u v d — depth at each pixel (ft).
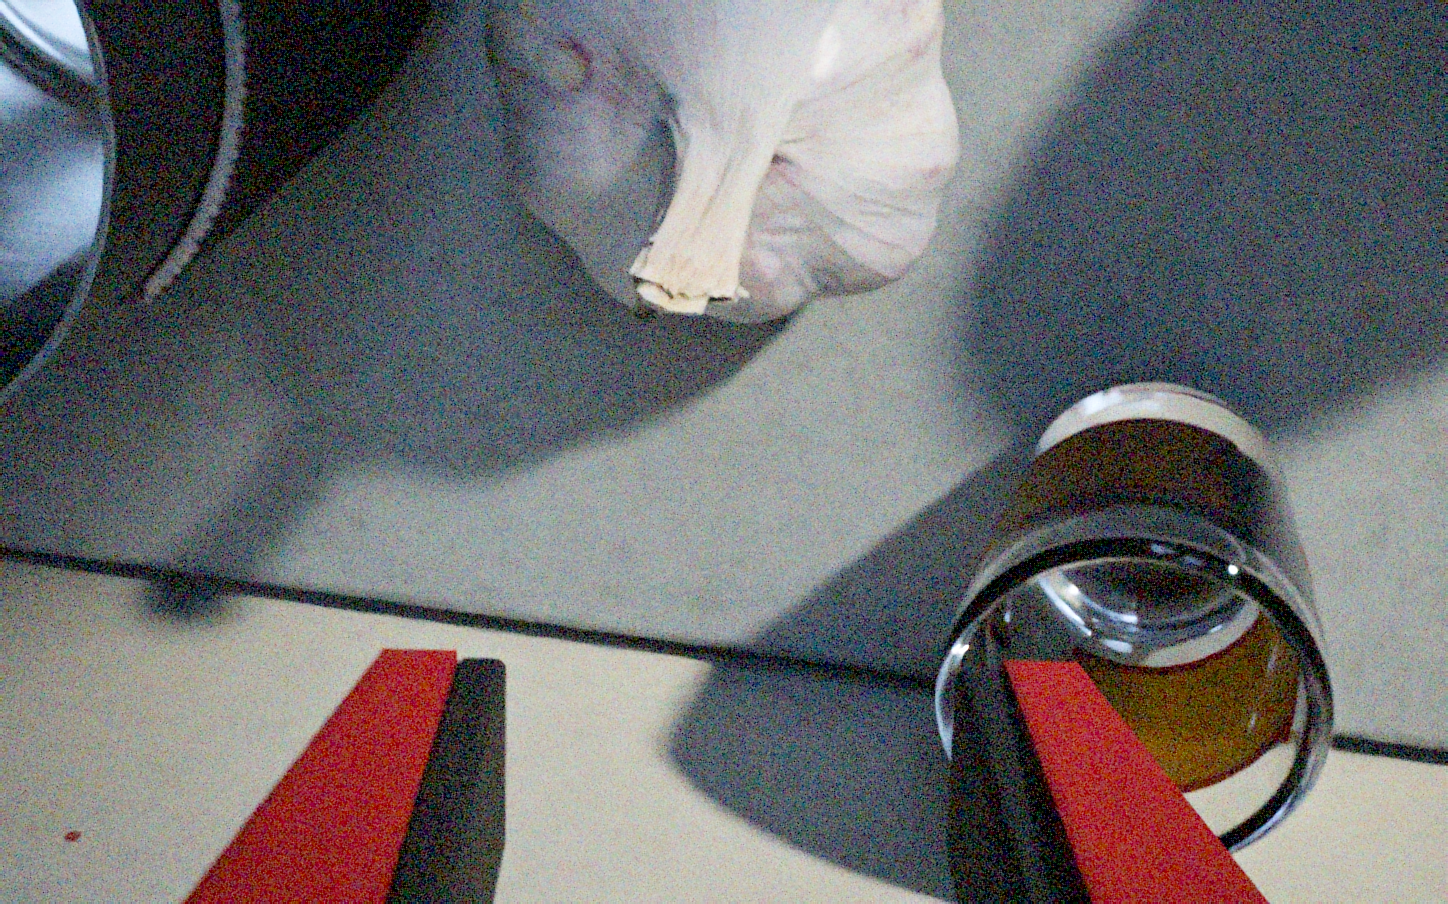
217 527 1.264
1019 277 1.117
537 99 0.980
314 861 0.261
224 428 1.236
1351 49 1.041
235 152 0.864
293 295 1.194
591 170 0.971
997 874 0.281
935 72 1.001
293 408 1.223
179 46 0.814
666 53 0.947
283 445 1.234
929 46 0.986
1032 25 1.063
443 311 1.182
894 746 1.203
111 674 1.230
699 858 1.119
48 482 1.272
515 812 1.144
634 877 1.105
